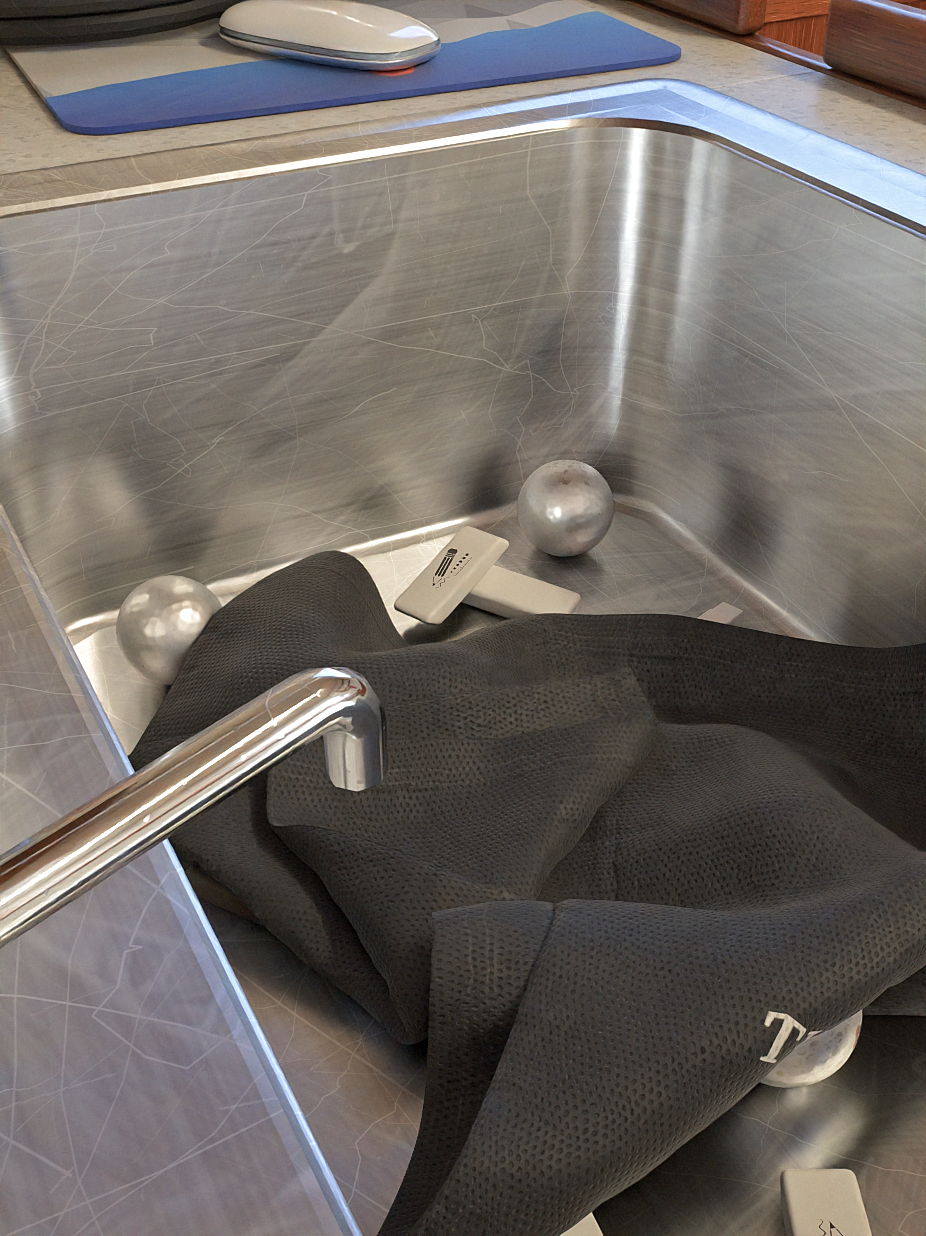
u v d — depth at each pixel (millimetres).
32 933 236
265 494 625
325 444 627
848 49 654
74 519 591
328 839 452
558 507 625
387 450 643
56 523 587
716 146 589
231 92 646
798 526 591
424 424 645
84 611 610
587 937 401
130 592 618
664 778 507
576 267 641
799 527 591
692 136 599
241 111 623
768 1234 380
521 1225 358
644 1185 392
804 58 690
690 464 651
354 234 590
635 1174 370
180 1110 208
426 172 592
